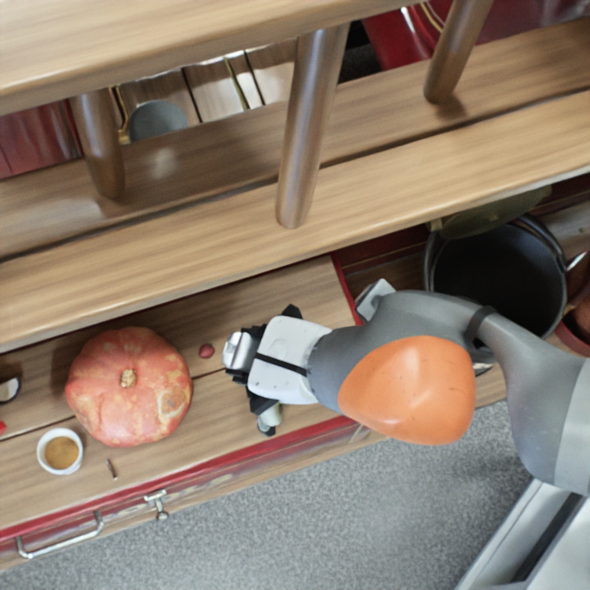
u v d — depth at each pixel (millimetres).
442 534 2407
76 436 1542
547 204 2048
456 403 1083
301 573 2358
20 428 1602
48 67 563
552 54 1066
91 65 567
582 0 1088
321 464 2435
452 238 1645
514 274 1869
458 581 2379
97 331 1656
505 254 1837
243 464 1706
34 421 1606
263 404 1309
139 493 1601
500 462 2467
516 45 1066
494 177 1020
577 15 1116
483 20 903
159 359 1556
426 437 1092
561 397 1035
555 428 1031
